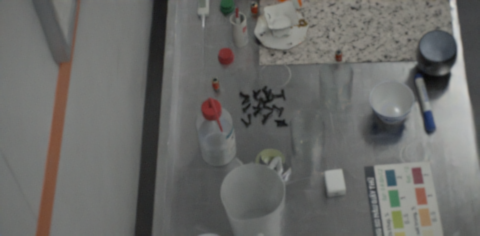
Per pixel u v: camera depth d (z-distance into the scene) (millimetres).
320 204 1961
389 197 1957
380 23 2191
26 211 1224
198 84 2141
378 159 2007
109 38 1769
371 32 2180
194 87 2138
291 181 1994
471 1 3353
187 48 2197
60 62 1410
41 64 1312
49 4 1283
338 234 1923
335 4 2230
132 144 1968
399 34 2171
